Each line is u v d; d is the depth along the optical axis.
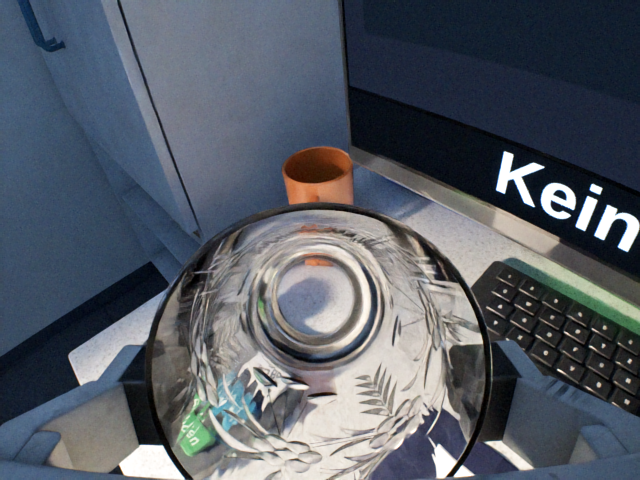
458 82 0.206
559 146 0.182
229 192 0.627
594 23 0.141
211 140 0.562
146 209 1.202
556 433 0.073
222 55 0.511
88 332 1.392
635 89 0.142
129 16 0.409
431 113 0.231
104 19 0.403
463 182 0.240
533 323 0.371
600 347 0.342
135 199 1.250
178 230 1.110
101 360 0.405
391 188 0.572
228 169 0.605
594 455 0.058
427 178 0.262
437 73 0.212
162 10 0.431
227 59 0.518
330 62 0.641
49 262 1.264
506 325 0.373
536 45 0.164
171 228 1.120
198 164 0.565
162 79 0.472
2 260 1.146
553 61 0.162
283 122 0.635
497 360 0.087
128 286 1.529
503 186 0.219
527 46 0.168
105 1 0.386
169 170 0.540
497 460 0.297
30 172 1.100
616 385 0.317
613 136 0.159
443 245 0.480
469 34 0.186
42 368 1.288
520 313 0.381
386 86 0.245
